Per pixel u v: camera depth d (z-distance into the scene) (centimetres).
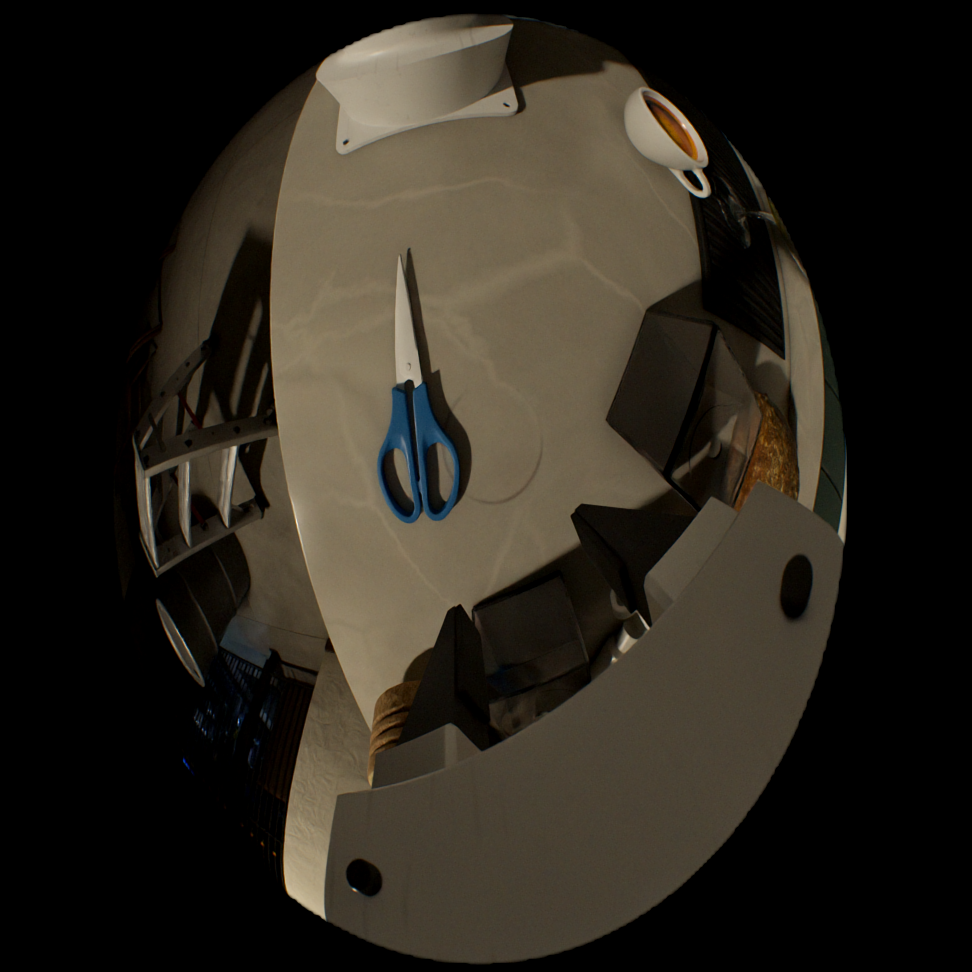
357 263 15.2
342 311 16.3
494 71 7.9
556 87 9.9
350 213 13.8
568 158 12.9
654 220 14.1
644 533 5.9
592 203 14.2
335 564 22.6
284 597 140.6
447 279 16.2
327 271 15.1
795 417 17.3
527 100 10.8
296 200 12.5
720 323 16.5
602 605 25.3
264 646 158.1
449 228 15.0
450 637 7.9
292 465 19.5
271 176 62.9
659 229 14.3
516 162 13.2
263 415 96.9
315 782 81.1
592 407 19.2
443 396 18.6
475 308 16.9
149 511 37.3
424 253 15.5
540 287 16.5
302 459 19.4
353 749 101.2
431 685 6.6
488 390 18.6
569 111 11.0
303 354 16.9
